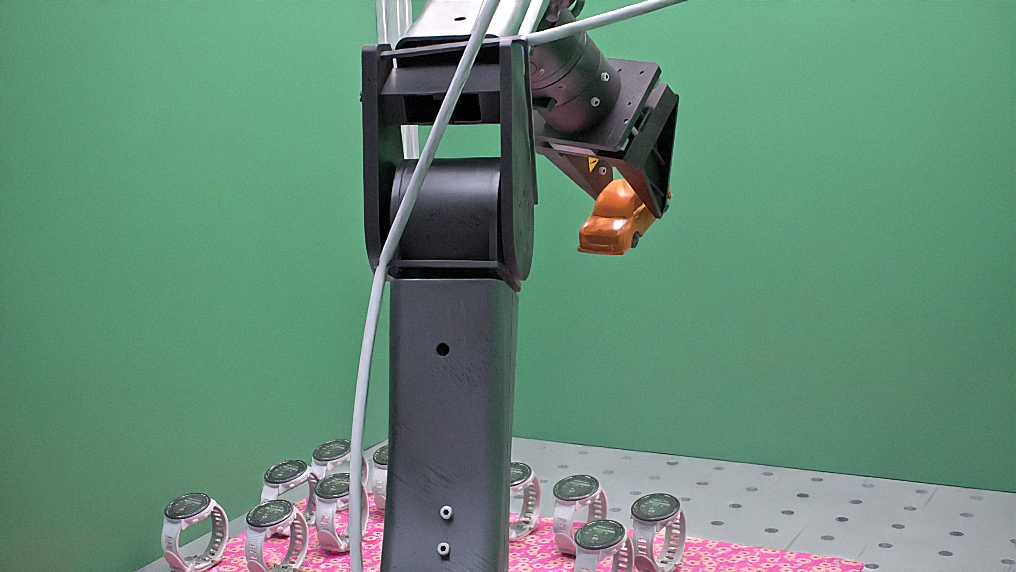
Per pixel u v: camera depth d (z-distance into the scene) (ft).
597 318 5.175
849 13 4.562
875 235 4.656
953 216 4.531
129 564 4.230
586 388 5.250
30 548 3.878
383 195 2.420
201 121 4.414
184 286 4.384
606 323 5.163
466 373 2.356
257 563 4.036
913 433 4.721
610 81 3.346
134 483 4.231
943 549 4.166
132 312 4.185
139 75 4.159
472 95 2.482
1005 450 4.593
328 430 5.119
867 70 4.569
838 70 4.611
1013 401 4.553
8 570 3.812
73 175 3.947
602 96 3.333
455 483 2.340
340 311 5.148
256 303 4.708
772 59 4.704
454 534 2.316
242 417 4.674
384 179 2.426
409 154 5.323
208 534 4.537
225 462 4.607
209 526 4.552
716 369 5.000
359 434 2.285
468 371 2.355
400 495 2.352
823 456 4.879
